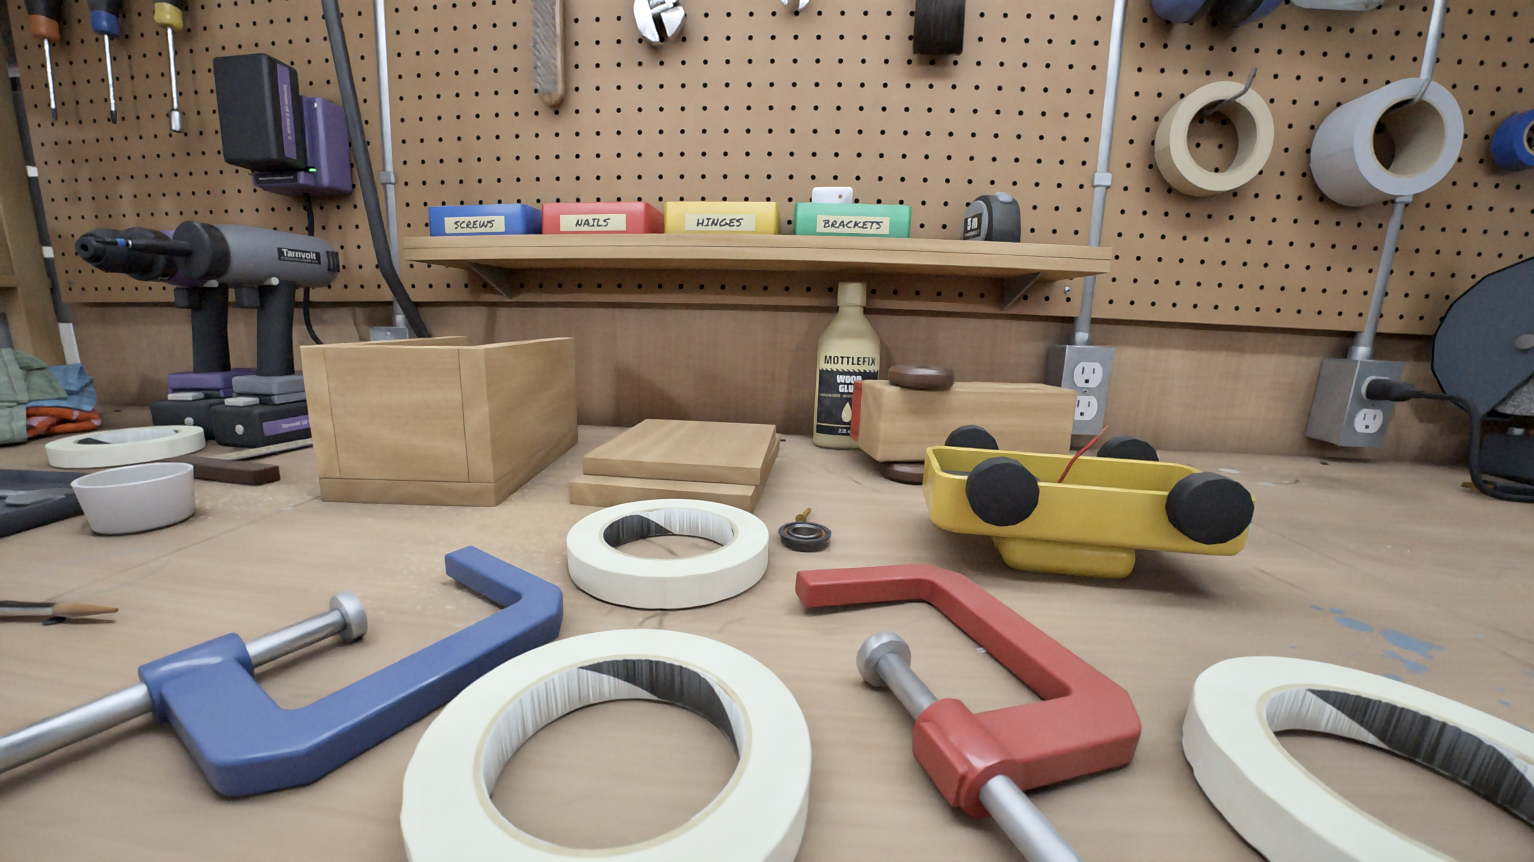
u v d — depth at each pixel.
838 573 0.270
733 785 0.140
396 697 0.173
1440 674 0.212
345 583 0.274
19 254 0.707
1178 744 0.177
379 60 0.611
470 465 0.389
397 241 0.660
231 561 0.290
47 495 0.358
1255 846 0.136
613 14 0.584
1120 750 0.163
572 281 0.653
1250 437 0.647
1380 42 0.521
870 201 0.605
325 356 0.369
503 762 0.163
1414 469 0.582
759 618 0.259
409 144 0.633
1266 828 0.133
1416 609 0.266
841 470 0.526
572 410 0.587
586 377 0.705
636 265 0.603
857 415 0.550
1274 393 0.633
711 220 0.528
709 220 0.528
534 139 0.621
